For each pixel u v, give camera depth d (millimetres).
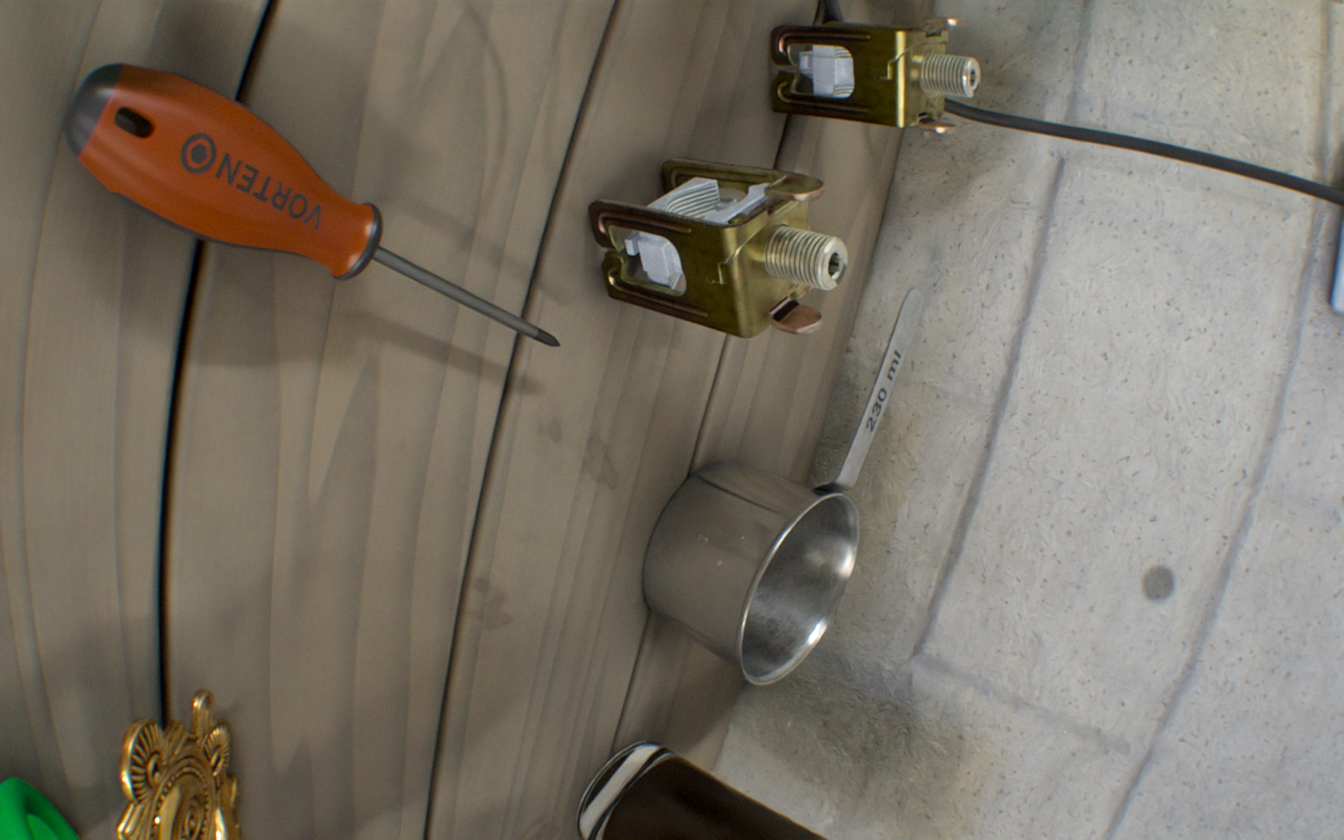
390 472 198
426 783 237
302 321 166
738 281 203
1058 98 325
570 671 282
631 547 290
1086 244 317
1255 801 245
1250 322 271
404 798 230
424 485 208
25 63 94
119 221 123
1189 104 287
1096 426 311
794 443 364
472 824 261
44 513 122
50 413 120
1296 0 250
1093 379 313
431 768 237
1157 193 297
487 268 205
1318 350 251
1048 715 310
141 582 145
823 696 378
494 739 259
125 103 100
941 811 334
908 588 357
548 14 193
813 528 333
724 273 203
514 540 242
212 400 152
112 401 132
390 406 193
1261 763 247
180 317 141
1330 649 236
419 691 225
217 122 116
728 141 267
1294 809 232
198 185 116
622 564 289
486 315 195
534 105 200
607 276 238
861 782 361
